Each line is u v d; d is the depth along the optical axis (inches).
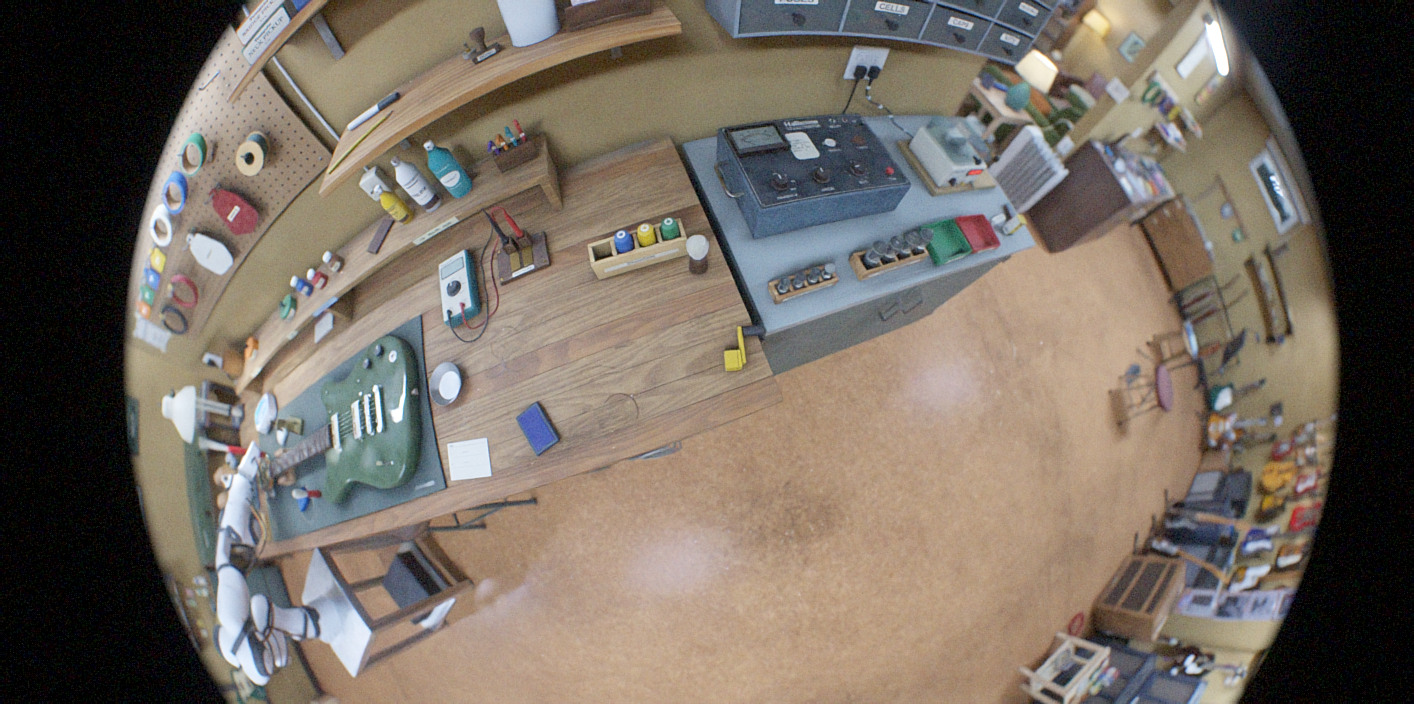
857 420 61.67
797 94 30.78
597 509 55.61
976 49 20.52
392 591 38.83
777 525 56.77
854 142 28.78
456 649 45.32
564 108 23.69
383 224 21.82
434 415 23.75
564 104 23.31
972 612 53.35
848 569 55.36
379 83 11.97
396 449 20.86
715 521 56.42
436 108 12.53
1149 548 50.03
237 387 16.31
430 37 11.66
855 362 64.15
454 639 45.92
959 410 63.19
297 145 9.79
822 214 29.16
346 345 24.31
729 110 30.73
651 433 24.73
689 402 25.40
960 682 48.96
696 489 57.50
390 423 21.28
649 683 48.13
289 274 18.29
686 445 59.10
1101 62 67.32
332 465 19.60
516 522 53.79
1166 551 43.75
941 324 67.24
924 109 36.49
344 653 19.77
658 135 30.98
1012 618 52.72
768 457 59.39
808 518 57.28
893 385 63.56
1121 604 43.56
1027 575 55.25
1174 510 52.67
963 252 31.85
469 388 24.52
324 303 20.10
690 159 32.48
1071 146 52.33
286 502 18.71
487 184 23.31
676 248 26.67
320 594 21.72
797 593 54.02
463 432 23.67
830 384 62.91
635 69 22.80
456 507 22.21
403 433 21.23
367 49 8.94
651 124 29.31
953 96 34.37
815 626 52.56
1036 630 51.62
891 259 29.09
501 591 50.21
